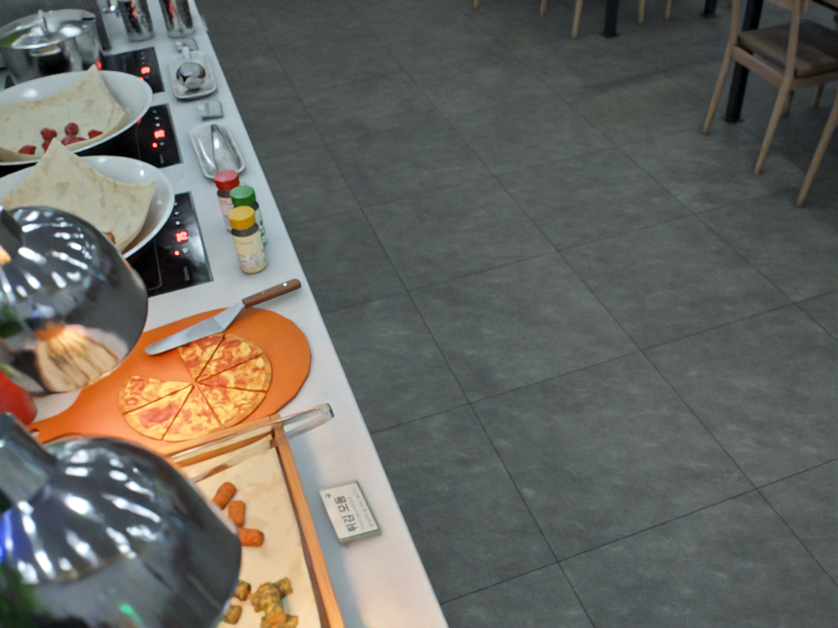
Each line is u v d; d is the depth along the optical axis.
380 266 3.046
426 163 3.602
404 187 3.460
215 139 1.965
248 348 1.367
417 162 3.614
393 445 2.381
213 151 1.886
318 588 1.020
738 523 2.107
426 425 2.432
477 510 2.190
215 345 1.379
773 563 2.013
